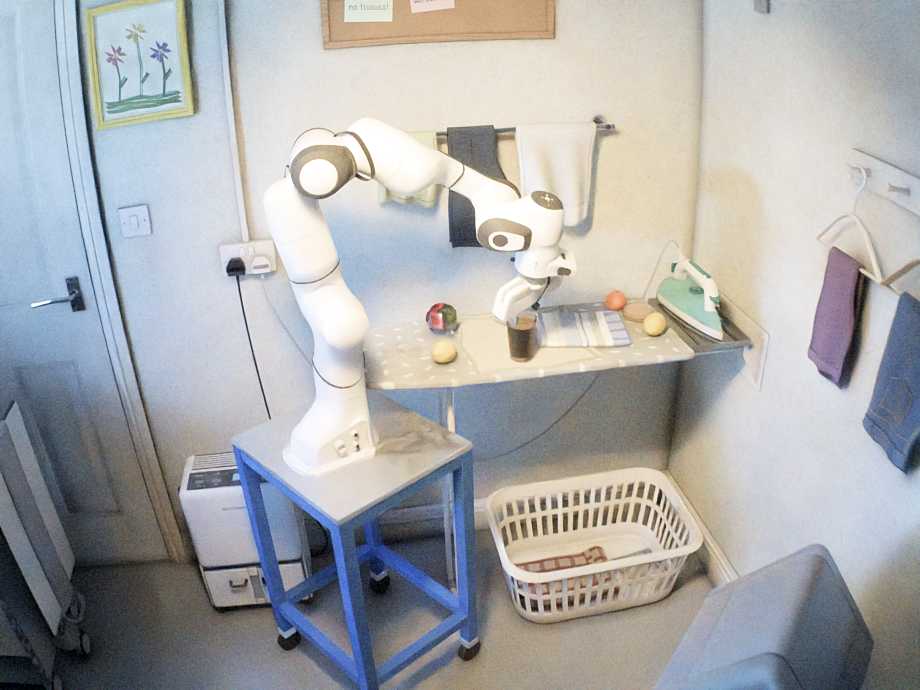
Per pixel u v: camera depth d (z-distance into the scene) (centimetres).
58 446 218.2
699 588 226.4
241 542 209.5
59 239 189.4
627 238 219.6
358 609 162.9
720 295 209.9
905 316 122.8
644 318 196.2
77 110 173.2
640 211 216.3
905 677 128.5
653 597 219.9
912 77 113.8
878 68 123.7
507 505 255.7
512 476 252.1
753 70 172.4
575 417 245.5
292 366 219.8
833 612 114.8
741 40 174.7
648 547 244.9
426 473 164.5
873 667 141.7
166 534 237.7
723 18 180.9
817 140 151.6
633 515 261.0
